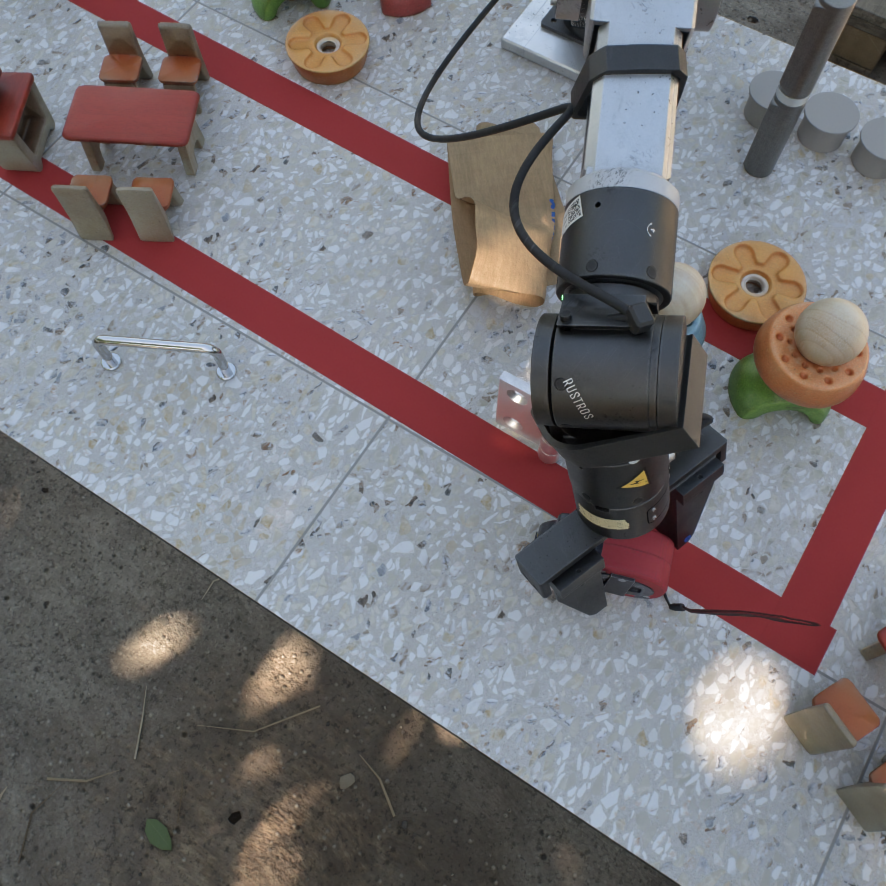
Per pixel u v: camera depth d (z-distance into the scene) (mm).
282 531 661
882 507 660
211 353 678
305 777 1346
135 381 712
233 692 1396
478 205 718
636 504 492
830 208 767
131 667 1413
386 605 638
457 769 1346
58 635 1435
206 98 827
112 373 715
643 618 631
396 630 631
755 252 725
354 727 1373
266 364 716
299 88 830
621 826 579
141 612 1448
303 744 1364
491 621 632
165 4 875
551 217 759
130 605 1453
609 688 613
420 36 853
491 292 723
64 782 1346
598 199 430
